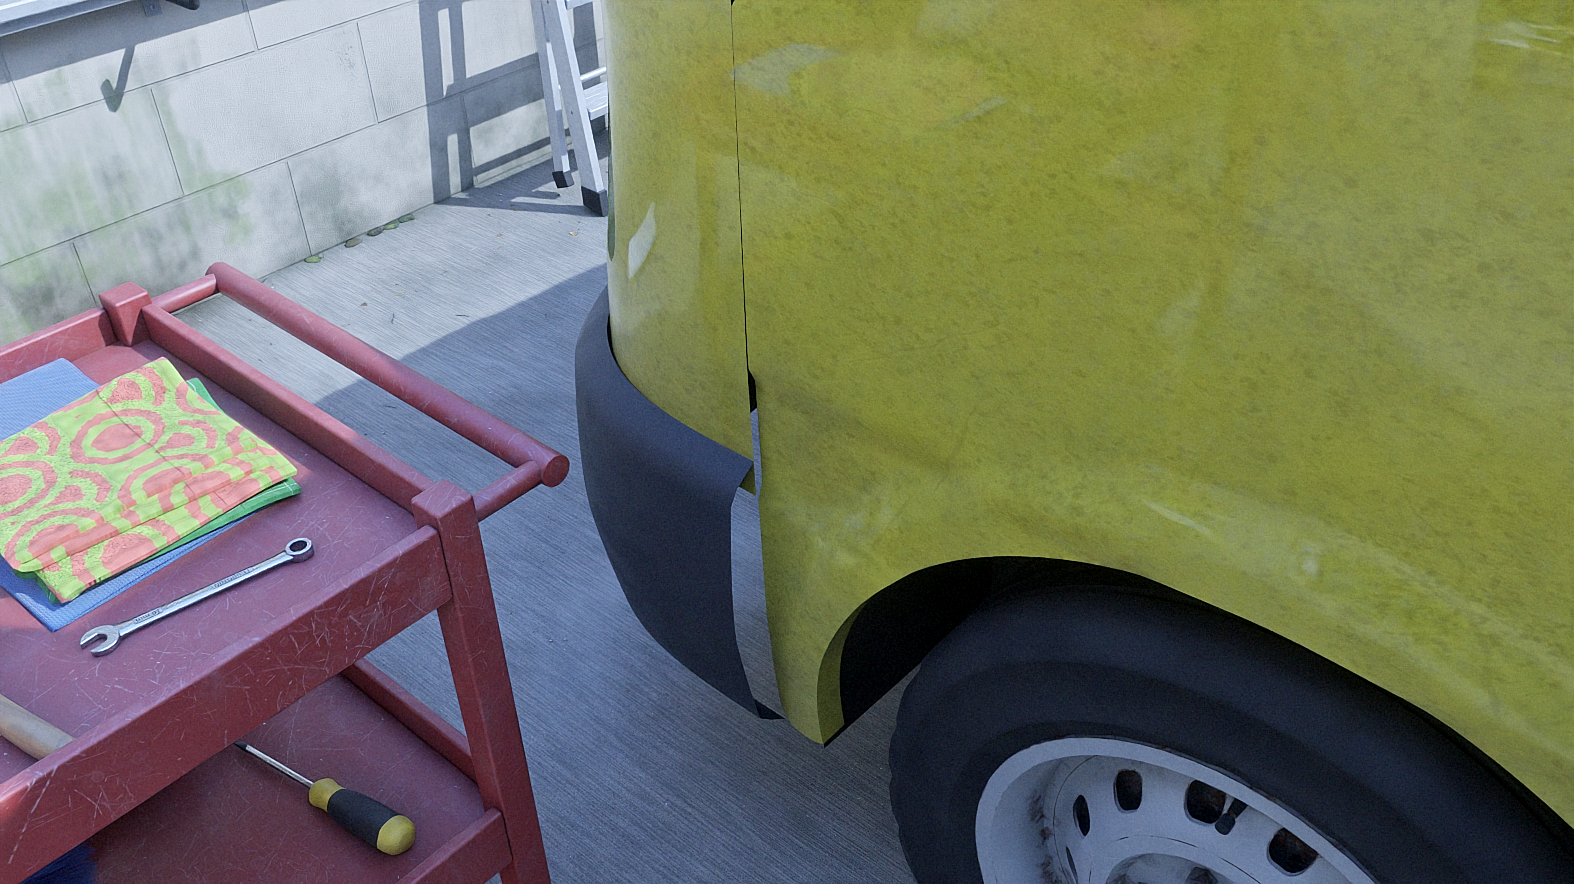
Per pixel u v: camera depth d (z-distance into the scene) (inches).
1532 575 29.19
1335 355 29.86
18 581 34.06
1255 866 41.42
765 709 55.91
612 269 49.11
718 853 63.61
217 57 100.04
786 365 42.82
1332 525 32.00
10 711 29.31
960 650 44.86
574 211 118.66
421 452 90.09
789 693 52.67
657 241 44.57
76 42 92.00
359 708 45.23
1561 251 25.69
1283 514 32.77
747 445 46.44
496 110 121.82
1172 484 34.60
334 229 113.48
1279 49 27.48
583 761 68.30
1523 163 25.41
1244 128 28.78
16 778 27.46
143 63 96.04
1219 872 42.37
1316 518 32.20
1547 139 24.94
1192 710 38.45
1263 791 38.80
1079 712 41.75
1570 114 24.49
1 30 85.25
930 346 38.13
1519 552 29.14
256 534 35.45
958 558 41.29
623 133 43.92
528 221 117.29
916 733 48.15
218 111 101.66
